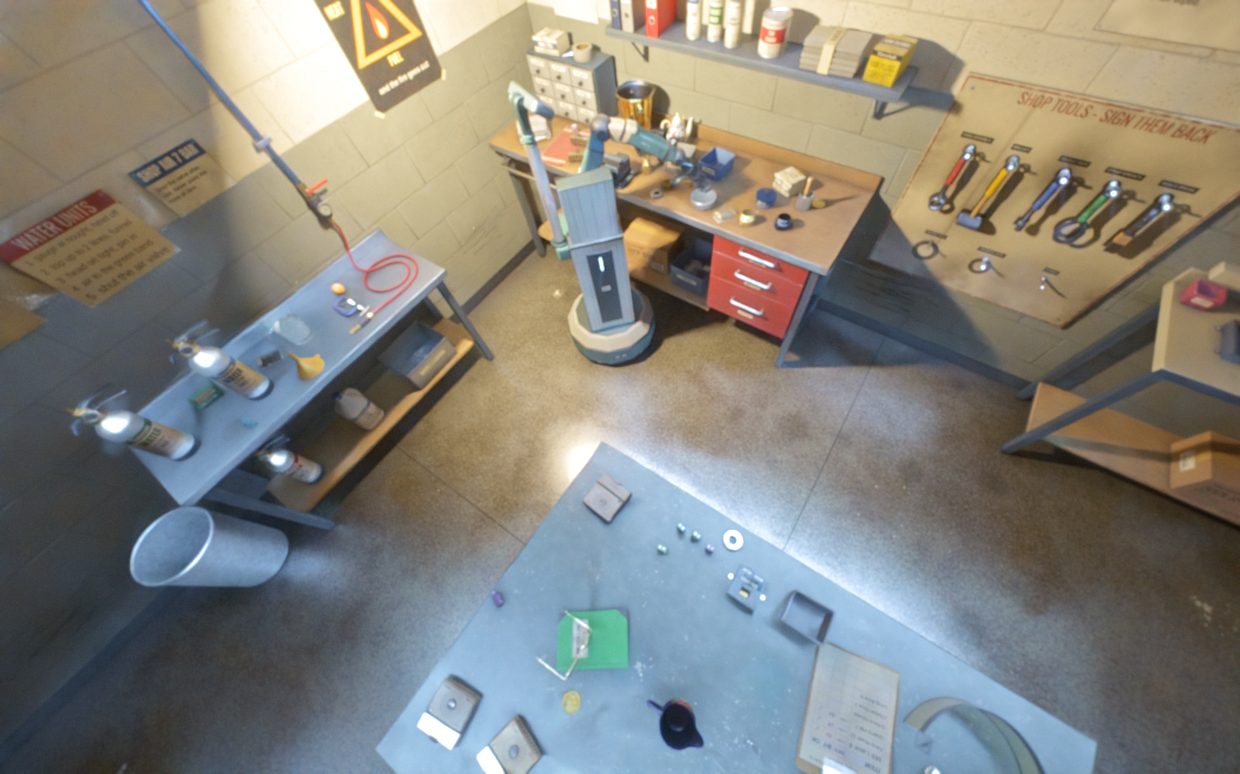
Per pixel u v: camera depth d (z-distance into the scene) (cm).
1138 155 144.5
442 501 235.3
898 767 106.0
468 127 235.6
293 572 222.1
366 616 209.4
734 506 223.3
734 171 216.3
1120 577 196.0
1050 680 179.5
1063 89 144.0
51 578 173.6
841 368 259.2
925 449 231.3
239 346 189.7
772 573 129.3
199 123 149.8
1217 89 126.6
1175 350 151.0
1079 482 217.5
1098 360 206.4
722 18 174.0
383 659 199.9
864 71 161.3
